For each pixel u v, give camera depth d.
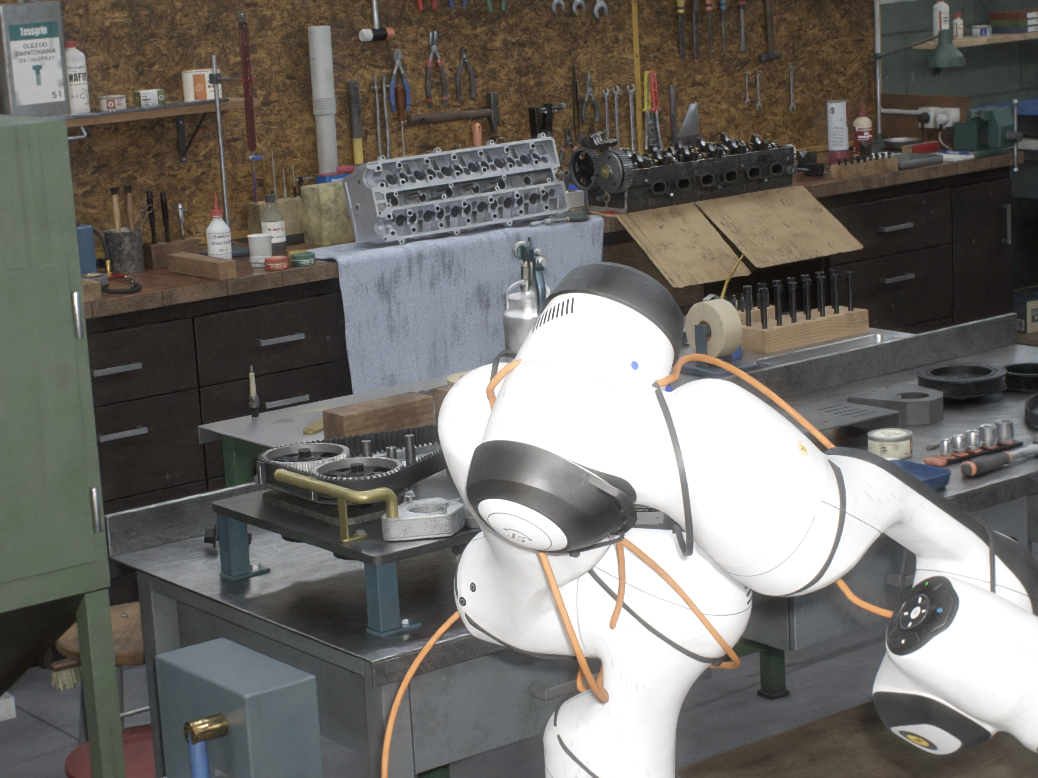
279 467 3.034
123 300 5.483
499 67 6.842
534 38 6.908
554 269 6.266
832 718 4.173
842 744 4.043
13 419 2.926
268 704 2.698
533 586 1.817
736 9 7.388
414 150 6.694
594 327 1.607
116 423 5.552
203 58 6.232
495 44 6.822
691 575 1.846
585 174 6.470
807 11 7.580
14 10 5.724
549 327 1.620
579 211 6.314
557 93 6.989
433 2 6.654
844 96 7.736
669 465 1.575
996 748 3.982
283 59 6.385
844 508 1.625
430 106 6.694
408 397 3.947
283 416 4.187
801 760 3.979
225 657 2.822
